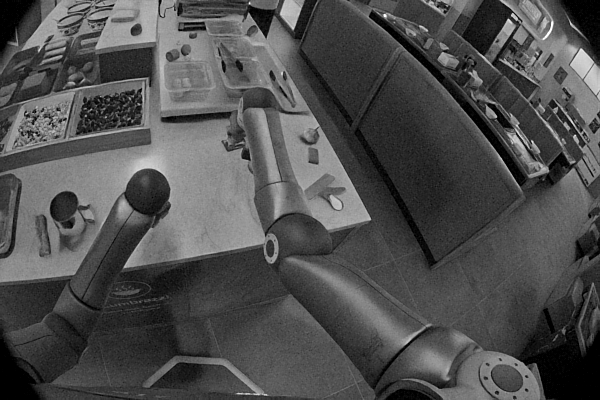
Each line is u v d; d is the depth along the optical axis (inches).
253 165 19.75
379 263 71.99
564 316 69.63
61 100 29.20
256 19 74.52
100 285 14.34
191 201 29.73
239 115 23.88
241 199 31.79
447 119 64.95
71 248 22.13
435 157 70.35
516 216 108.10
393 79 78.42
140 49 31.91
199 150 33.84
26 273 18.44
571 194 168.01
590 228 118.67
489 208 57.55
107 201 26.33
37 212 22.22
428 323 10.01
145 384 33.43
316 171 37.50
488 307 73.87
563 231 123.50
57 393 2.50
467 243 63.45
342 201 35.95
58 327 12.11
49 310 25.99
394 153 83.53
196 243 27.32
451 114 63.57
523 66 209.36
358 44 88.24
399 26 109.75
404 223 82.50
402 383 7.40
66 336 12.18
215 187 31.63
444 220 70.25
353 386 51.87
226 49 38.39
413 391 6.77
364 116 93.51
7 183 20.36
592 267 70.58
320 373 52.11
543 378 53.46
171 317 43.81
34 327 9.42
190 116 36.59
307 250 15.20
